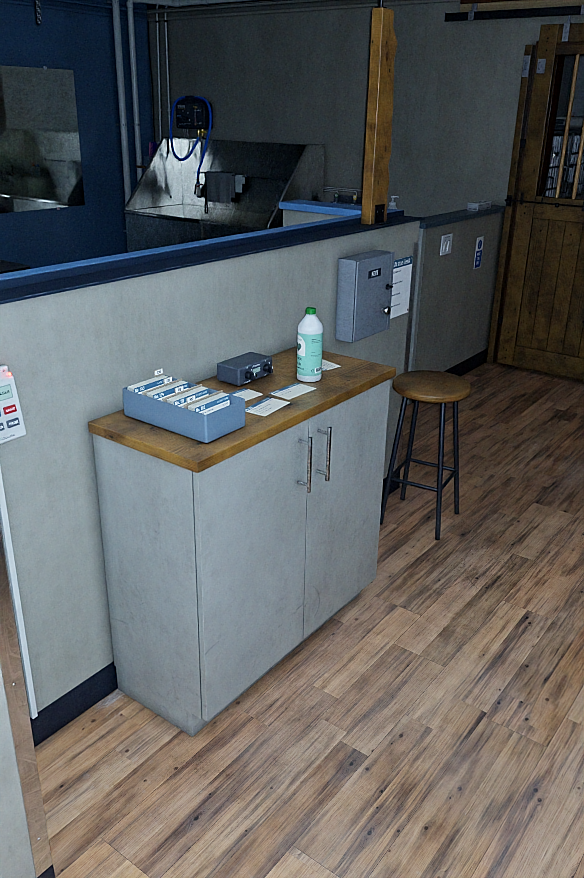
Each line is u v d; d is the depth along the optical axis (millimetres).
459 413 4545
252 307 2419
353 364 2470
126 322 2013
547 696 2350
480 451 4041
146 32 6479
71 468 1988
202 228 5867
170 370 2192
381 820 1928
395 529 3270
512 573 2975
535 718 2264
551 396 4850
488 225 4942
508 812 1958
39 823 1624
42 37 5739
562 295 5002
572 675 2441
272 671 2431
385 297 2916
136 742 2149
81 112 6169
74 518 2040
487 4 4753
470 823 1925
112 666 2309
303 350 2263
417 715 2266
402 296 3190
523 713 2282
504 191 5091
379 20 2659
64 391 1907
